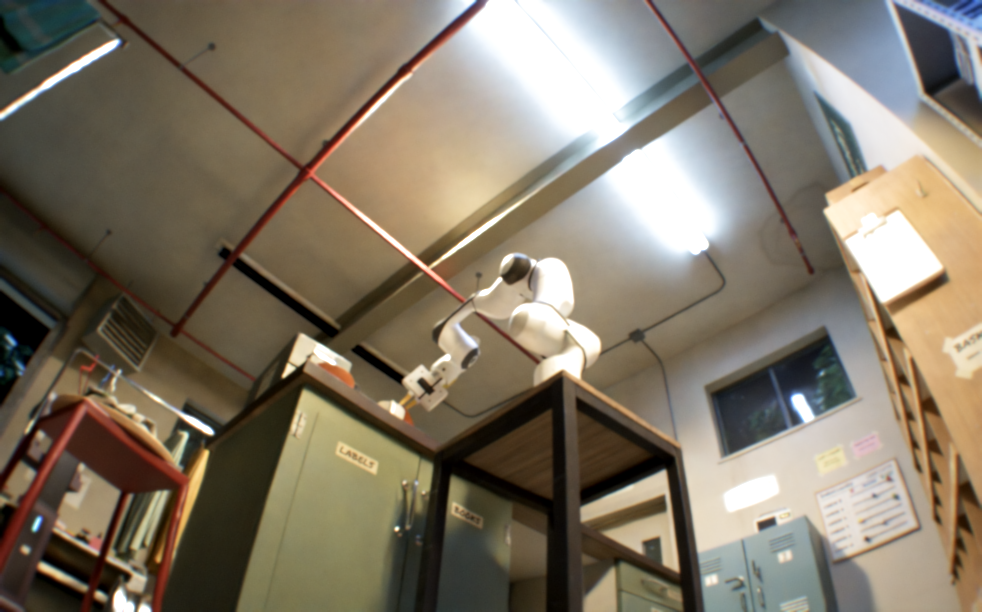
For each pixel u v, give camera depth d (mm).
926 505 2330
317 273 4108
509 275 1593
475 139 3267
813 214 3440
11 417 3163
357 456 1124
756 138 3094
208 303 4415
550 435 1077
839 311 3540
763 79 2813
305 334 4614
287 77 2988
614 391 4803
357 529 1027
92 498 3480
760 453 3411
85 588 2666
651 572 1853
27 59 953
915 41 1265
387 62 2926
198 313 4514
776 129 3031
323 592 891
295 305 4305
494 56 2882
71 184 3525
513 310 1757
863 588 2342
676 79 2877
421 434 1277
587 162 3000
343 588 928
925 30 1229
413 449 1269
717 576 2687
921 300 1179
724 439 3830
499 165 3389
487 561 1260
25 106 2985
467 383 4948
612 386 4858
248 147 3337
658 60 2820
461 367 1877
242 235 3870
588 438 1080
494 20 2730
